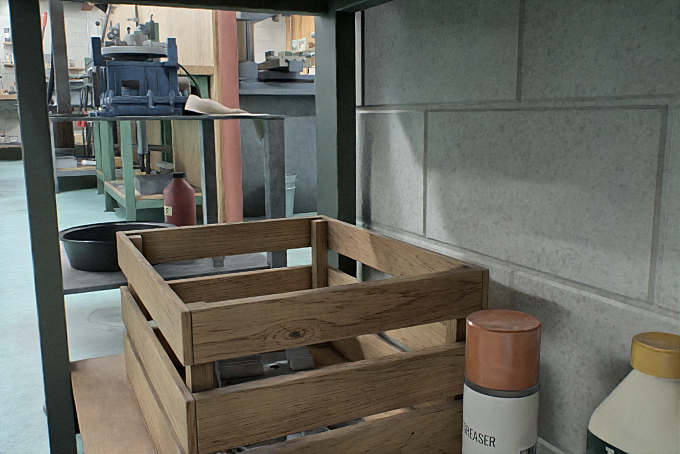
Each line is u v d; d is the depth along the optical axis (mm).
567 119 713
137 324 779
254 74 3913
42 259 915
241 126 3728
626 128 644
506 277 828
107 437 771
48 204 907
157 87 1426
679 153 593
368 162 1139
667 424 448
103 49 1411
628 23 631
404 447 653
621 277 664
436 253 743
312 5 1060
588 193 694
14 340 1753
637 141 633
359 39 1131
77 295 2189
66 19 9397
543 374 781
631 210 646
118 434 778
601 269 687
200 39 3442
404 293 625
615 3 643
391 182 1072
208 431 557
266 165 1365
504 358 545
